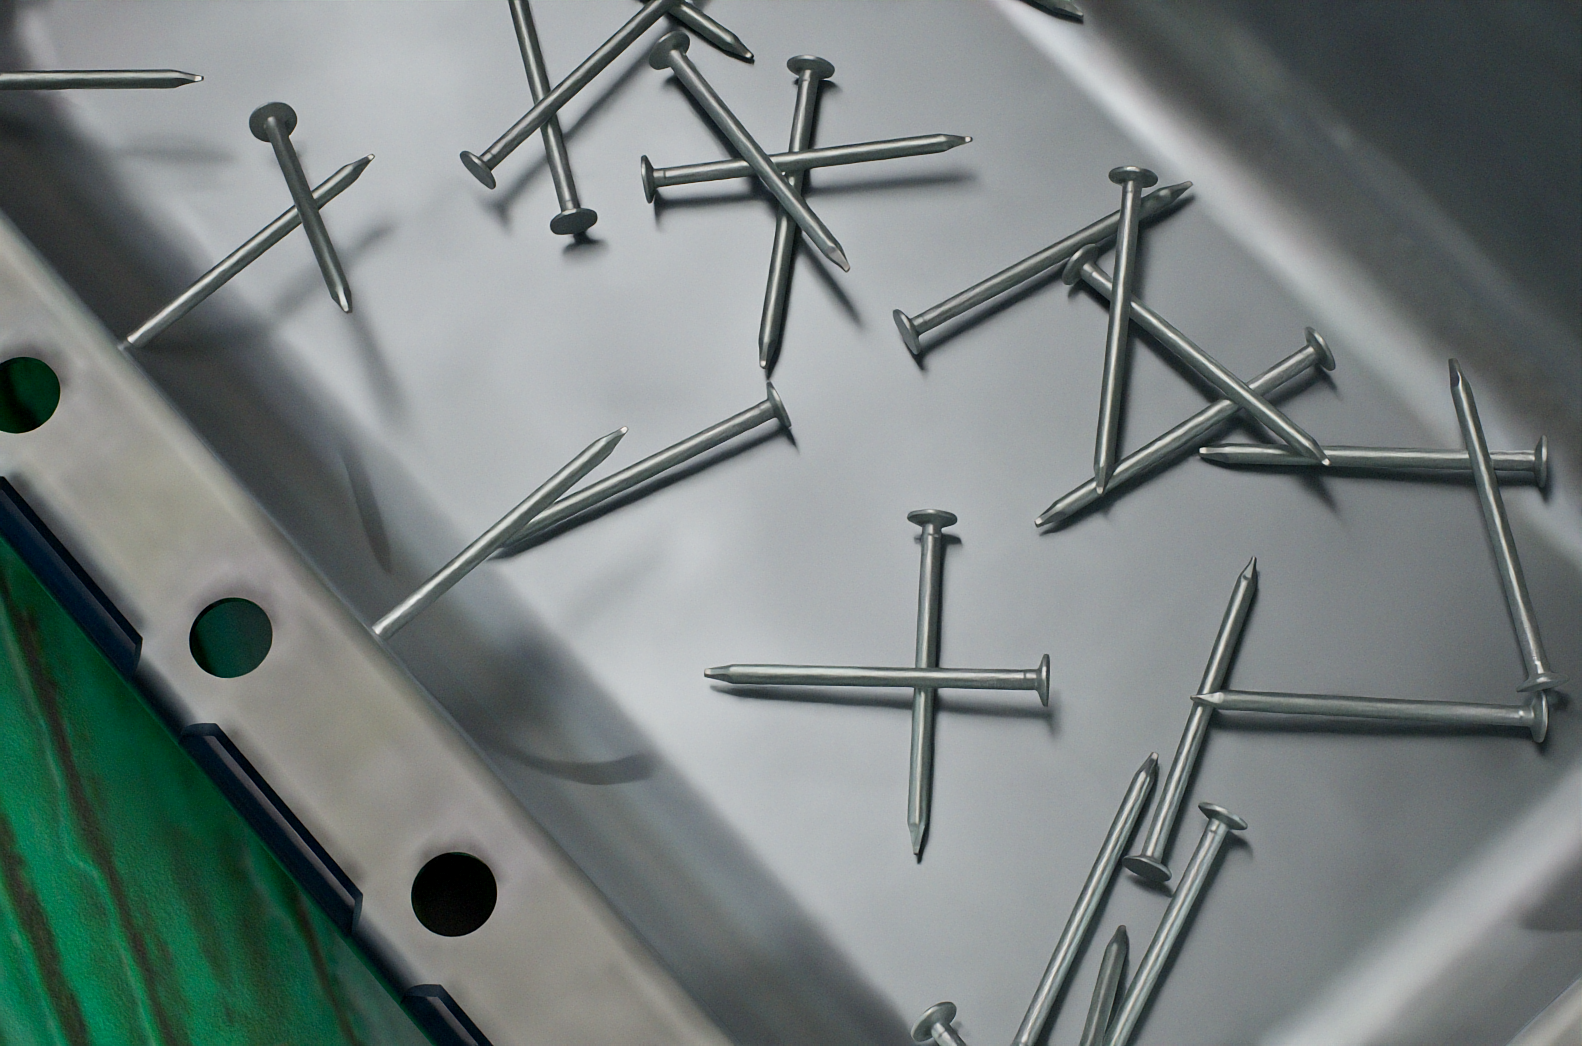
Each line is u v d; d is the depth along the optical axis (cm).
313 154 46.2
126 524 36.2
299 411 44.9
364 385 45.1
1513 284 43.4
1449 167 43.1
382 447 44.8
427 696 36.6
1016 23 46.3
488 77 46.5
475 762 35.2
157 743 43.9
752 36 46.4
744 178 45.8
